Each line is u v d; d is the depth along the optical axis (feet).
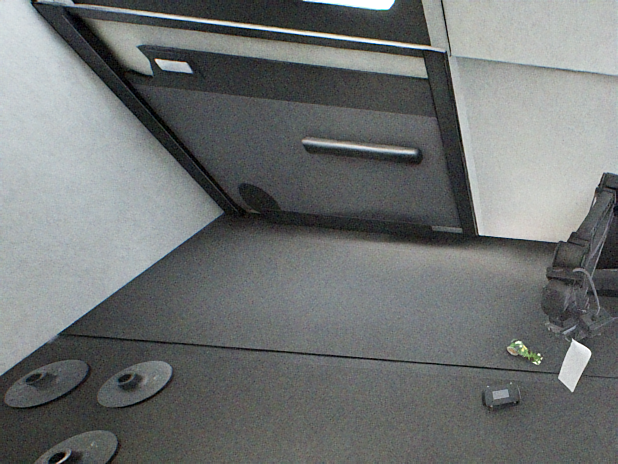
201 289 3.609
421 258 4.283
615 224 4.040
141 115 3.481
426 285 3.966
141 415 2.685
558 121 3.793
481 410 2.980
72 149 3.087
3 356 2.792
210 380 2.934
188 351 3.131
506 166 4.294
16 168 2.780
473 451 2.737
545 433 2.894
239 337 3.253
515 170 4.336
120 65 3.206
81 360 2.948
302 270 3.942
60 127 3.003
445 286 3.984
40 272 2.955
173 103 3.421
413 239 4.572
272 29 2.903
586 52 3.063
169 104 3.431
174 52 3.049
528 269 4.332
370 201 4.320
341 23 2.977
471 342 3.469
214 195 4.283
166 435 2.603
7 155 2.729
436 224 4.596
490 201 4.725
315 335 3.350
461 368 3.281
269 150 3.797
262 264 3.947
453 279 4.077
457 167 3.818
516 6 2.816
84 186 3.184
